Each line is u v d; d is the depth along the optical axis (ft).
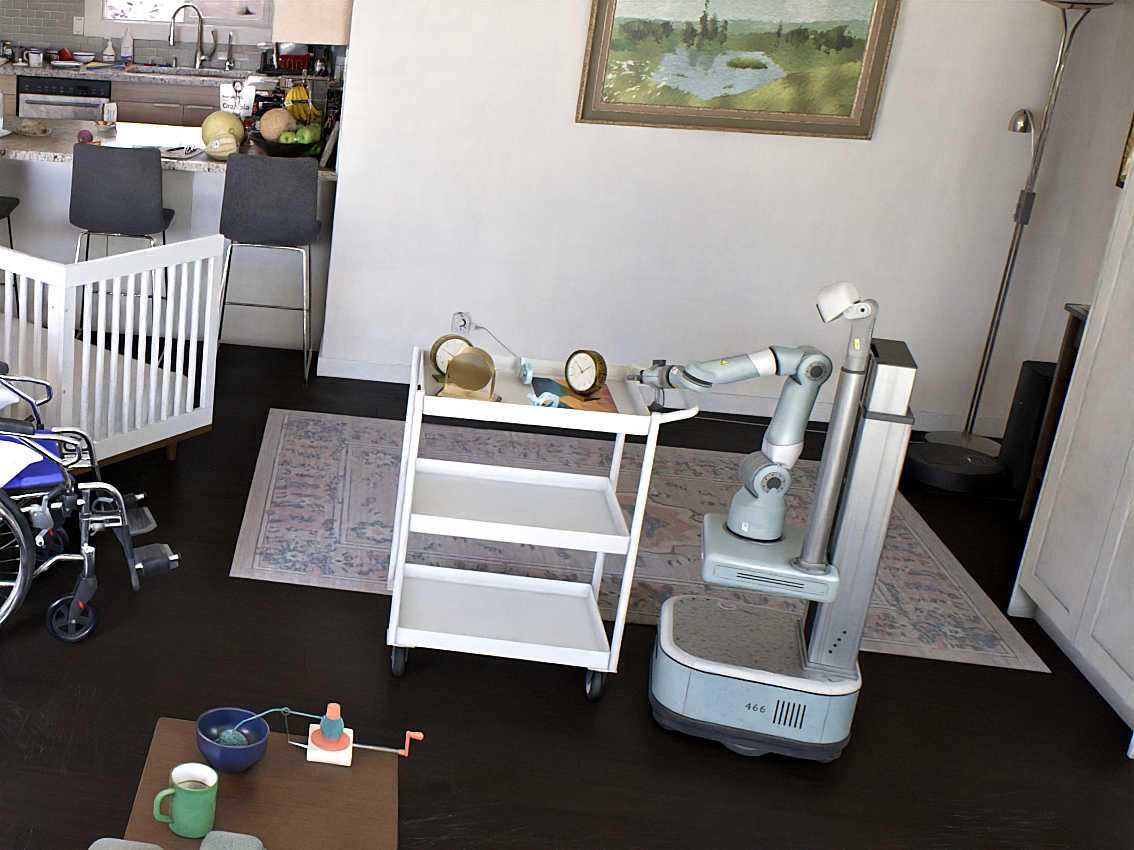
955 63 18.384
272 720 12.444
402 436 19.001
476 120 19.754
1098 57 18.049
